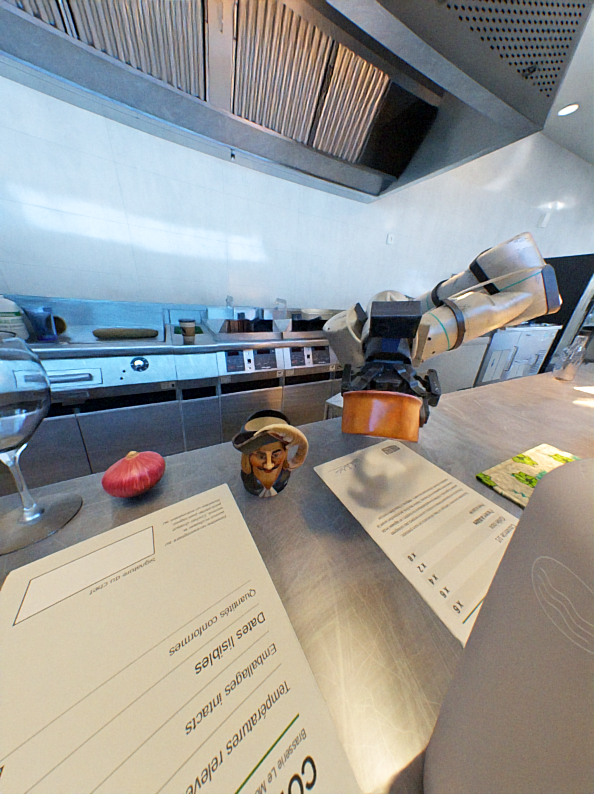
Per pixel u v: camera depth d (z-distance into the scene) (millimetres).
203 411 1364
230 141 1525
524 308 540
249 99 1372
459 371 2591
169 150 1565
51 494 349
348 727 186
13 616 233
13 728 184
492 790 114
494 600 113
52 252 1480
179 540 294
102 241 1555
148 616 231
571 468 94
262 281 2075
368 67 1442
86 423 1133
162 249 1696
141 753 174
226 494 359
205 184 1693
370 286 2628
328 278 2359
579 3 1126
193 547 287
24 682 200
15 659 210
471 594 265
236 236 1875
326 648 219
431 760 159
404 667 213
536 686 93
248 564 273
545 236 3832
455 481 418
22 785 167
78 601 241
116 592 247
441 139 1672
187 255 1771
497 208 3136
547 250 3995
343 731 184
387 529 323
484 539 324
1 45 1124
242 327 1776
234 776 168
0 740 180
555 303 527
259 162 1684
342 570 275
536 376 1059
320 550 293
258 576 263
